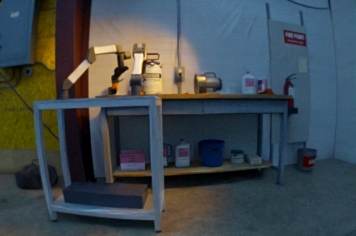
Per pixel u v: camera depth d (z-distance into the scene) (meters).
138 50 1.377
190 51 2.226
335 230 0.988
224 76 2.300
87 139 2.044
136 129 2.234
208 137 2.342
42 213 1.288
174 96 1.602
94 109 2.156
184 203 1.616
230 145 2.384
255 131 2.409
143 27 2.140
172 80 2.232
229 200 1.636
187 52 2.223
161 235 1.167
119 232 1.179
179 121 2.283
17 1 1.736
